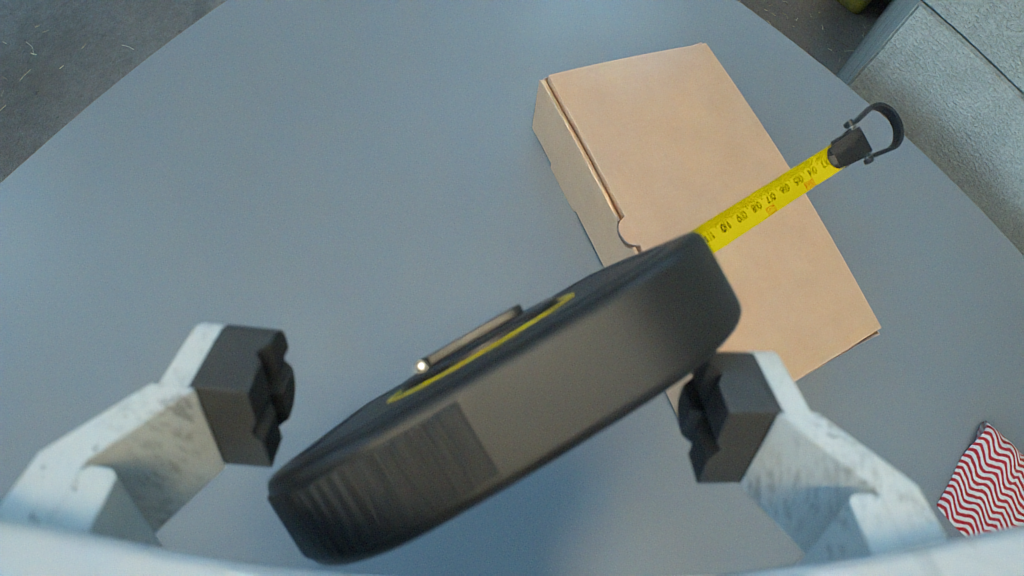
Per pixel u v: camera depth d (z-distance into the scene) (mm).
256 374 78
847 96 601
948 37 644
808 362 406
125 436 63
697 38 596
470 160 504
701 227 168
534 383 75
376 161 493
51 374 390
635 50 576
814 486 77
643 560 406
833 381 475
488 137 515
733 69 587
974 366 502
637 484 426
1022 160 671
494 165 506
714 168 453
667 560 408
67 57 1292
